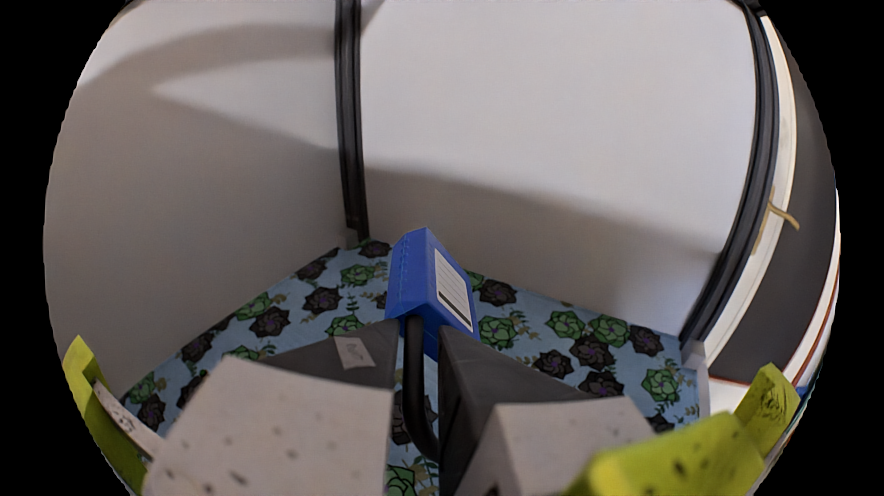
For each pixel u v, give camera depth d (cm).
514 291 56.3
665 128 32.4
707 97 26.4
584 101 37.3
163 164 29.2
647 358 39.7
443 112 49.7
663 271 40.8
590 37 32.2
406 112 53.3
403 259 11.5
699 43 23.0
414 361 8.2
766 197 23.1
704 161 30.7
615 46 30.9
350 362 5.4
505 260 56.5
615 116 35.9
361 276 59.3
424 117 51.9
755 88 19.6
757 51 14.3
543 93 39.9
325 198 62.1
